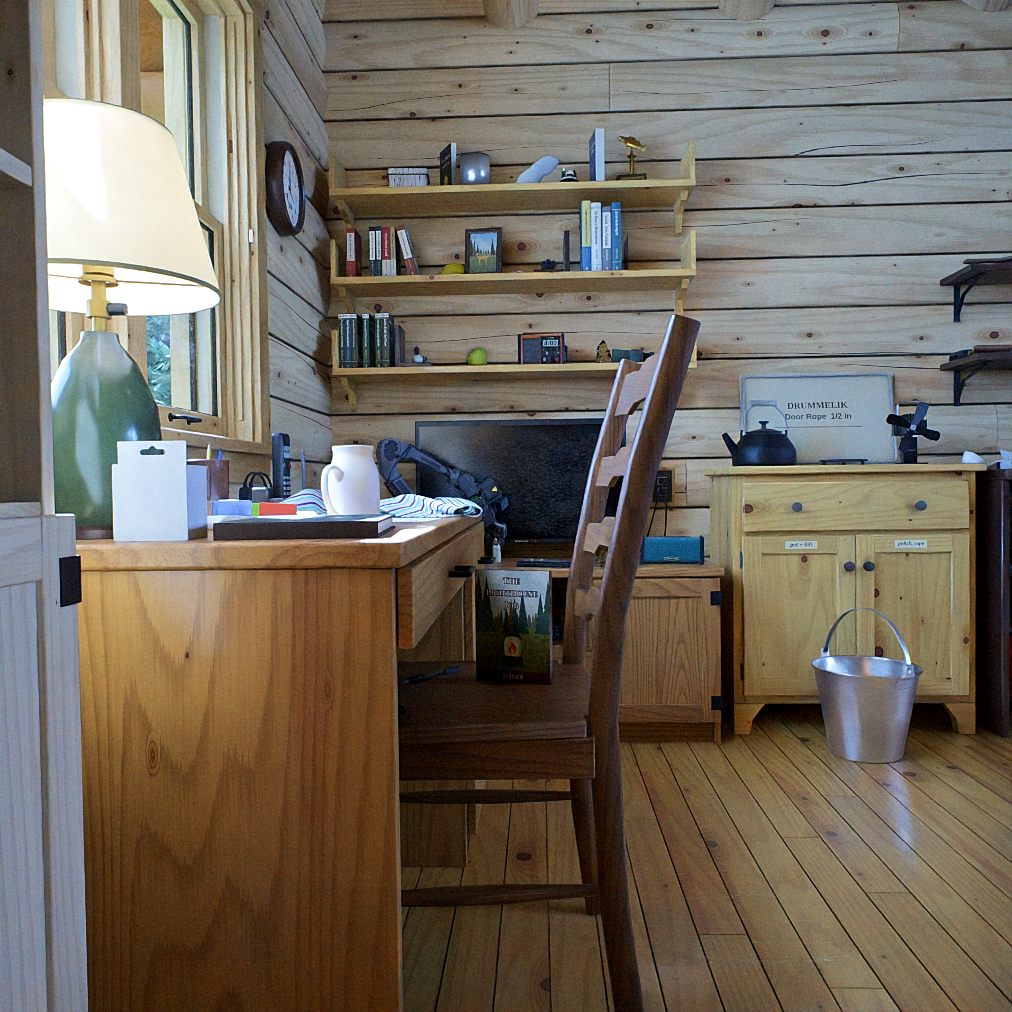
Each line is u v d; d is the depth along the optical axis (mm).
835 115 3084
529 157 3139
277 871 970
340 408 3189
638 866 1825
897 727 2454
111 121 1024
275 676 964
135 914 978
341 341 2983
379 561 944
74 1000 782
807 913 1617
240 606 964
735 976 1414
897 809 2121
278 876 970
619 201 3041
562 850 1910
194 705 969
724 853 1883
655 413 1201
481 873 1802
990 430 3083
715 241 3109
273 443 1788
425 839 1830
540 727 1211
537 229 3133
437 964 1461
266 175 2402
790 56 3107
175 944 977
